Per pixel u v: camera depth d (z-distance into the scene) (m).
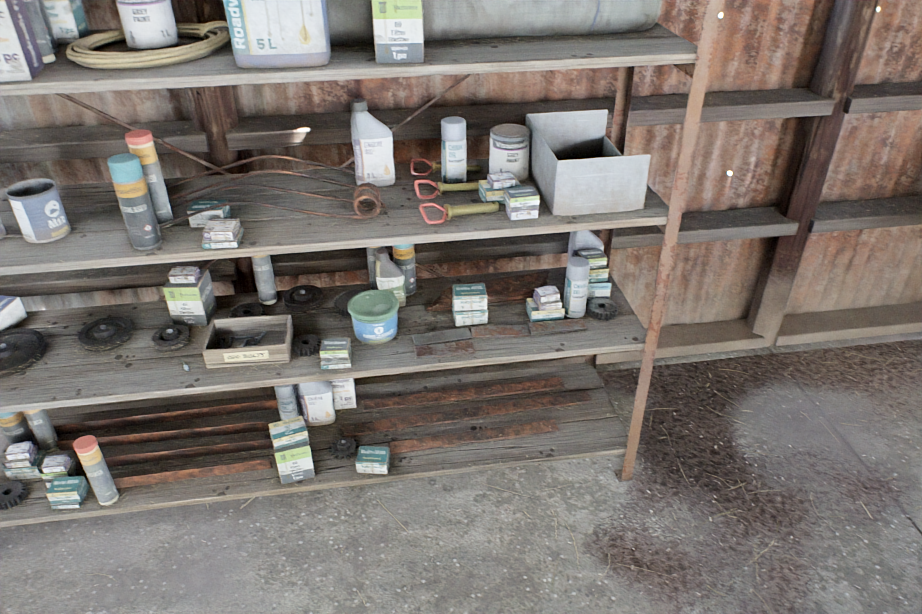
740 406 2.617
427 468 2.186
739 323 2.962
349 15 1.533
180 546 2.118
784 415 2.579
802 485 2.307
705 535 2.147
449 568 2.054
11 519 2.030
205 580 2.023
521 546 2.115
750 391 2.685
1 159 2.024
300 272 2.378
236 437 2.297
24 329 2.028
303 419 2.116
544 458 2.220
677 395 2.666
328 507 2.237
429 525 2.179
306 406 2.285
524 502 2.252
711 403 2.630
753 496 2.268
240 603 1.963
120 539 2.139
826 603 1.959
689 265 2.801
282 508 2.235
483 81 2.262
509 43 1.633
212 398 2.620
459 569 2.051
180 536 2.148
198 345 2.010
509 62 1.507
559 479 2.330
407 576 2.032
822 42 2.359
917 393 2.676
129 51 1.582
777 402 2.636
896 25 2.381
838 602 1.962
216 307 2.160
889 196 2.755
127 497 2.095
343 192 1.908
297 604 1.960
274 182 1.962
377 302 2.007
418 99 2.267
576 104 2.296
